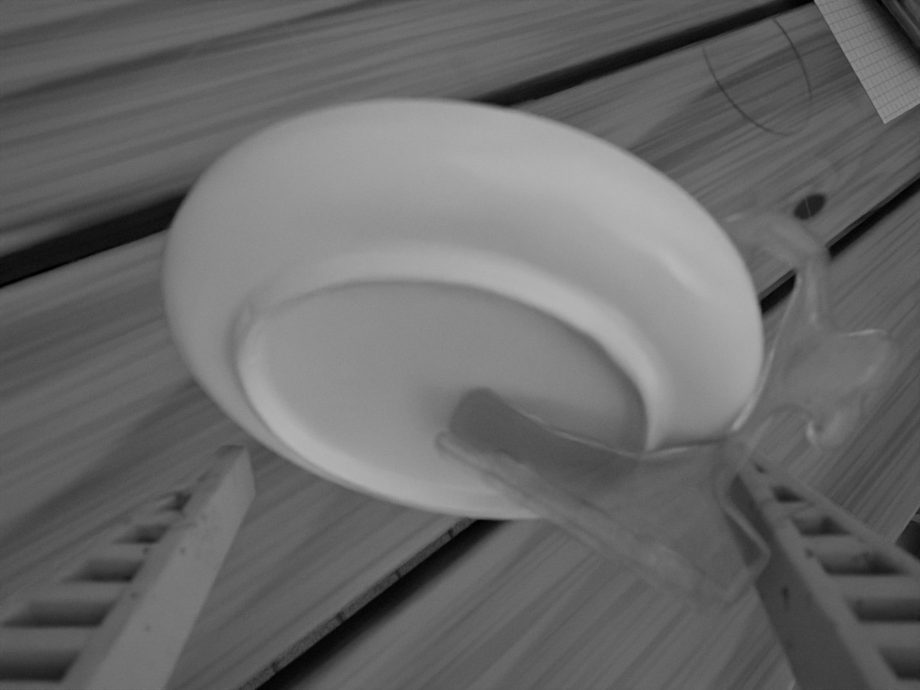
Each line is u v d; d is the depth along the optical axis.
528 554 0.195
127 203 0.170
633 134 0.263
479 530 0.198
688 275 0.080
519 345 0.090
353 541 0.173
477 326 0.089
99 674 0.079
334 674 0.163
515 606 0.189
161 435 0.159
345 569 0.170
